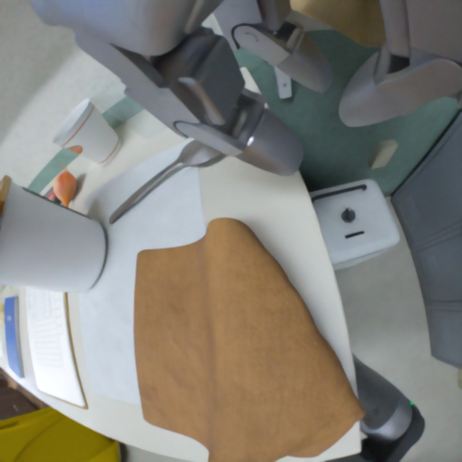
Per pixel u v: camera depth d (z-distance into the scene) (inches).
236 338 3.63
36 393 8.14
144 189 7.77
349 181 26.37
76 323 7.88
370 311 30.76
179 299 6.15
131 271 7.44
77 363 7.35
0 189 3.31
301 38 2.22
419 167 21.74
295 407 3.05
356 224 17.92
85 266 6.80
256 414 3.08
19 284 4.41
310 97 12.19
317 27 6.60
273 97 12.05
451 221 17.89
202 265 5.15
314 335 3.63
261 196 6.73
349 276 33.39
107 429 6.04
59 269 5.66
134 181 8.71
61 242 5.60
